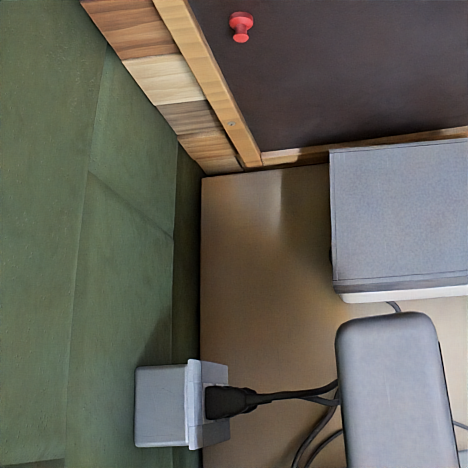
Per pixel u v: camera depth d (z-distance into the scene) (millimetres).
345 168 558
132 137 495
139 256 469
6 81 307
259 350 573
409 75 536
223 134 627
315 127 605
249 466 506
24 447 253
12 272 282
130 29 452
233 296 607
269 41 459
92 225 392
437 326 583
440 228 516
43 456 271
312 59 490
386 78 535
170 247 552
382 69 520
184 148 644
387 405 212
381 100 572
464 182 540
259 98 536
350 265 503
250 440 521
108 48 473
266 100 541
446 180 543
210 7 413
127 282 435
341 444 518
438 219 521
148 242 495
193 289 603
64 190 358
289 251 635
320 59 492
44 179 335
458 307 594
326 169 692
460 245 505
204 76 476
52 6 374
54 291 322
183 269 580
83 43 418
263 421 532
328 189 677
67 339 326
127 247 447
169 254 545
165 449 437
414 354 223
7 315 269
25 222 305
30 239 307
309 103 557
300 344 576
